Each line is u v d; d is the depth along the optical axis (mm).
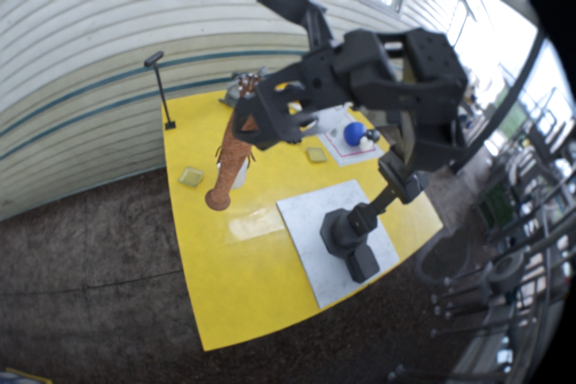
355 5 856
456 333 593
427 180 255
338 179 814
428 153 99
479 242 1226
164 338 1055
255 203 750
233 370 947
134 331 1062
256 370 943
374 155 901
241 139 211
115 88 1057
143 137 1474
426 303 1031
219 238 676
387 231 671
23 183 1268
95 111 1123
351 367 878
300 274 603
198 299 564
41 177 1328
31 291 1089
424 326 919
